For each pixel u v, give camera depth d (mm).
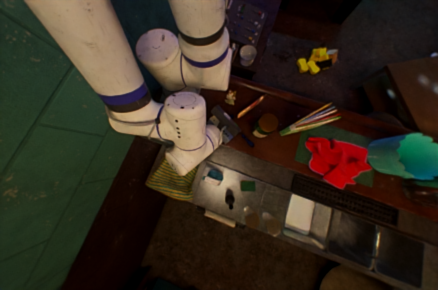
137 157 796
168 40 452
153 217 1402
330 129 674
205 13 276
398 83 1386
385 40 1997
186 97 318
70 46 195
